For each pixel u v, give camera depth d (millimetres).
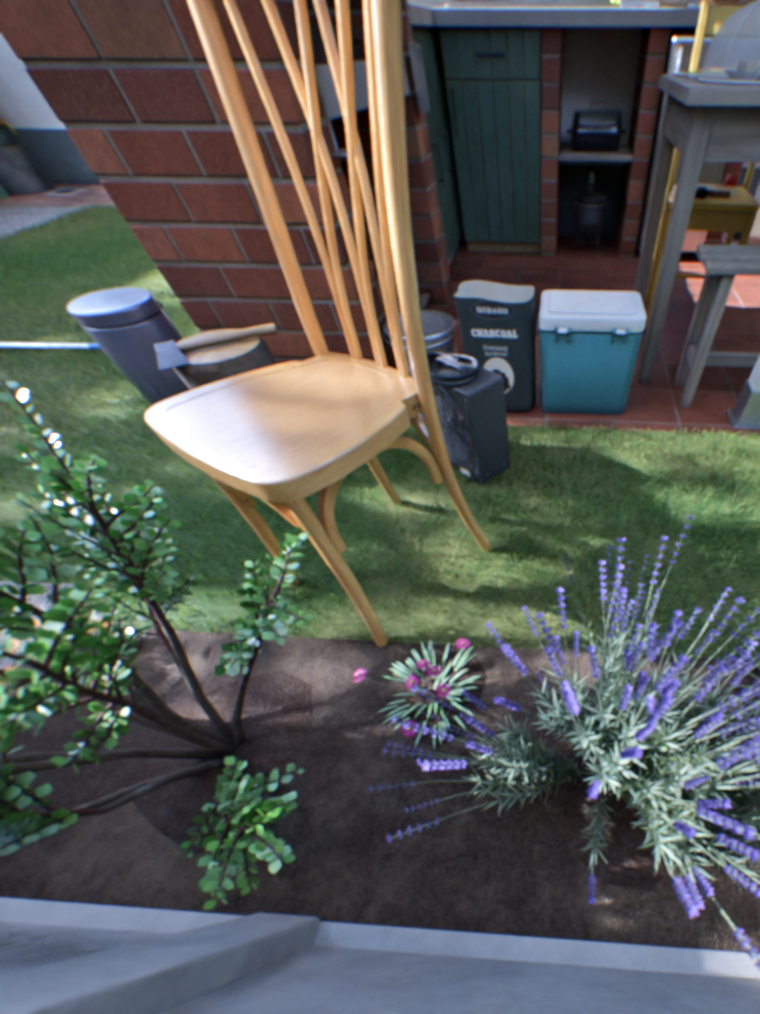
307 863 707
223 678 910
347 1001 434
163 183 1045
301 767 799
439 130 2158
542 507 1244
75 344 1828
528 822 744
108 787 777
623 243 2604
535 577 1082
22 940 564
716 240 2567
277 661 935
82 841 725
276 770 593
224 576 1082
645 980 573
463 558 1121
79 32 850
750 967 626
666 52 1973
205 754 765
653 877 694
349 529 1161
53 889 684
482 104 2153
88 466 494
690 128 1102
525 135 2242
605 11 1872
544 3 2138
